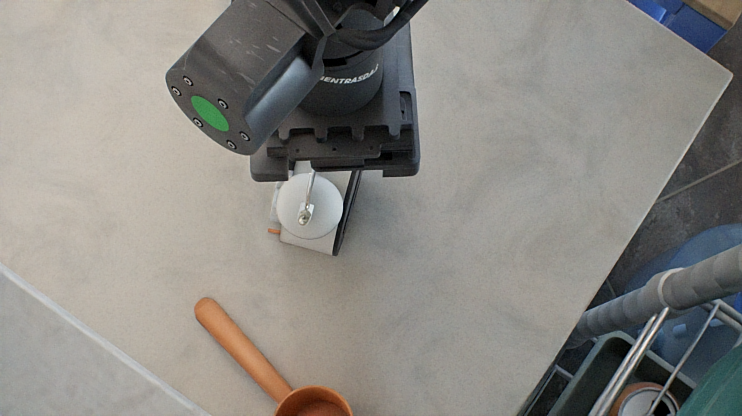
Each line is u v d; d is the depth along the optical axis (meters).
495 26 0.945
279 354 0.904
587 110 0.937
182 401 0.445
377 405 0.901
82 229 0.915
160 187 0.921
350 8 0.609
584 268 0.919
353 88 0.697
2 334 0.446
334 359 0.905
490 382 0.905
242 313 0.908
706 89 0.942
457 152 0.930
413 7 0.604
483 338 0.910
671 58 0.945
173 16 0.940
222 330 0.885
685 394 1.218
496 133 0.933
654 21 0.949
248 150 0.628
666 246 1.844
